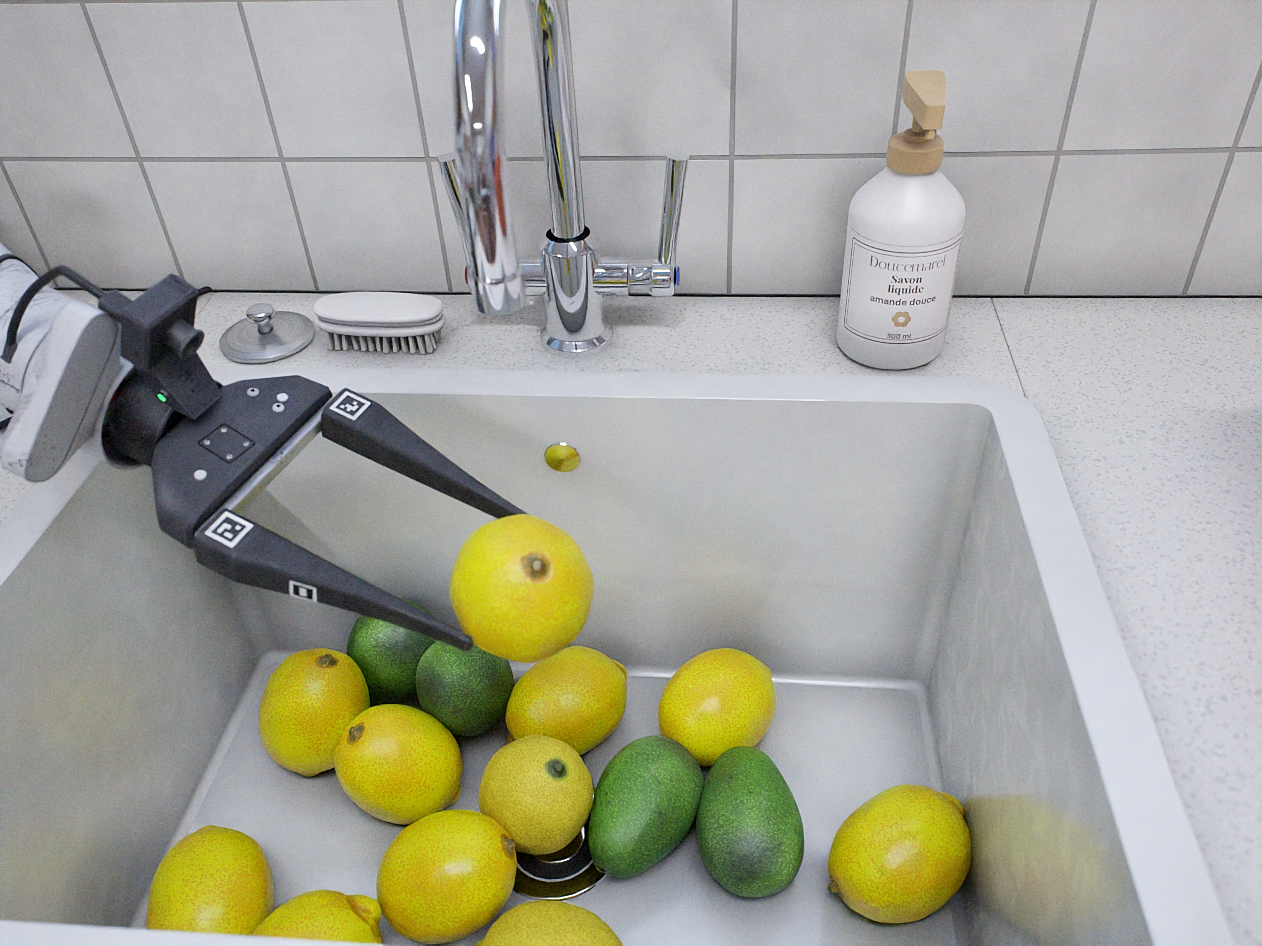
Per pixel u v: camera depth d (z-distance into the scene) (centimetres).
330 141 74.1
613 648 81.0
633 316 77.0
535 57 62.0
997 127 68.9
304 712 70.9
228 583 79.4
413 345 74.0
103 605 64.2
